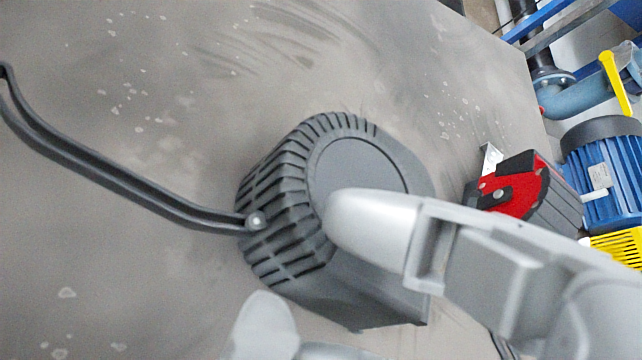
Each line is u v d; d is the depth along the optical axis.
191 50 0.212
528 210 0.229
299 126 0.165
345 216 0.132
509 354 0.254
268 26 0.249
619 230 1.404
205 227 0.151
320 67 0.260
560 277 0.099
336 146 0.171
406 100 0.296
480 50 0.387
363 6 0.311
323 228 0.141
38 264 0.144
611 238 1.395
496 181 0.270
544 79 1.724
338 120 0.177
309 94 0.246
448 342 0.231
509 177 0.262
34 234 0.147
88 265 0.152
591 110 2.014
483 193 0.273
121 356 0.147
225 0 0.238
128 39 0.195
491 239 0.110
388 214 0.125
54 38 0.177
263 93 0.227
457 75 0.348
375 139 0.184
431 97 0.314
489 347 0.247
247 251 0.180
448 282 0.114
